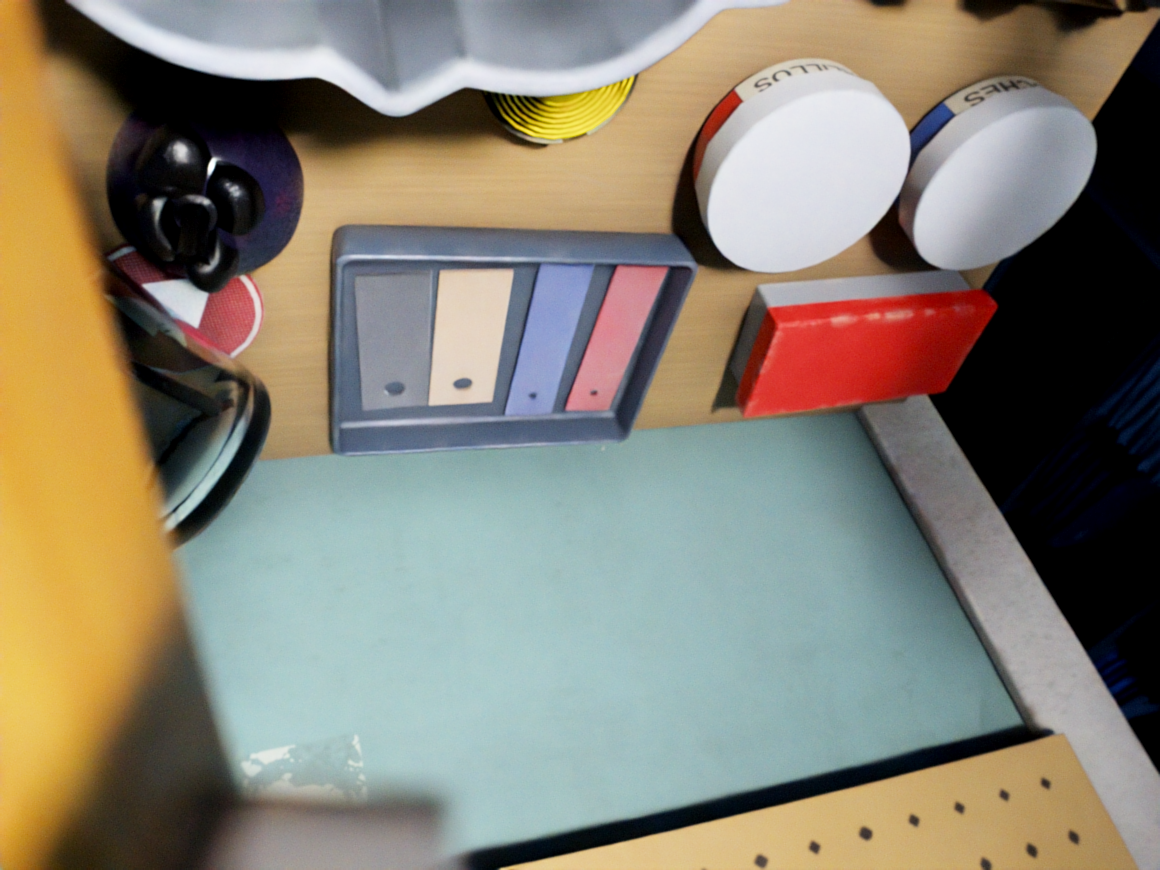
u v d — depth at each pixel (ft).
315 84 0.951
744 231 1.139
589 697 1.284
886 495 1.649
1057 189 1.216
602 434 1.514
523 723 1.241
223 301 1.146
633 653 1.343
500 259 1.127
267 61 0.603
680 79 1.059
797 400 1.481
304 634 1.268
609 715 1.272
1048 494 5.341
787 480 1.628
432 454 1.521
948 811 1.201
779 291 1.383
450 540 1.416
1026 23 1.107
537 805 1.170
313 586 1.320
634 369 1.454
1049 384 5.360
